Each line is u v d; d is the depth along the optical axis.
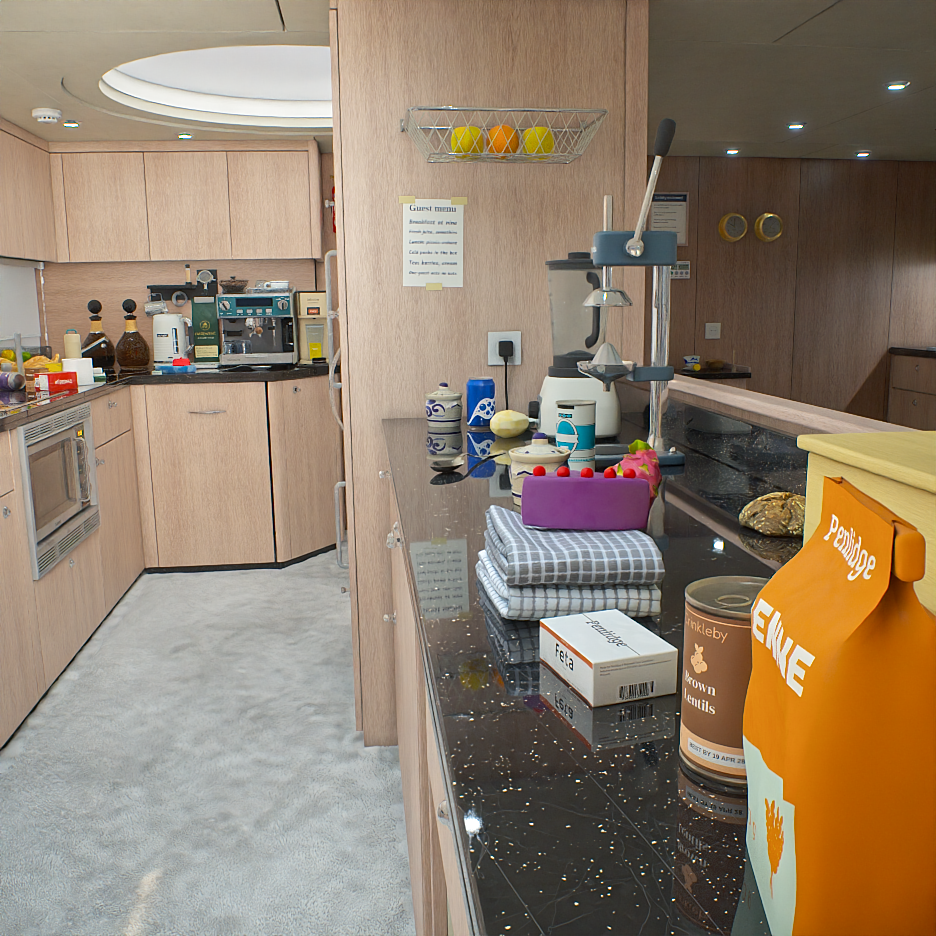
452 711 0.648
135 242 4.063
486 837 0.493
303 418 4.113
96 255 4.053
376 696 2.426
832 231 4.823
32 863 1.939
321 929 1.735
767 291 4.841
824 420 1.228
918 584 0.617
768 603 0.434
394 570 2.117
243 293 4.197
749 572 0.966
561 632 0.703
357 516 2.329
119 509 3.628
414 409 2.296
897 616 0.362
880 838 0.369
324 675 2.939
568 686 0.688
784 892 0.389
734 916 0.425
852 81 3.040
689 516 1.219
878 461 0.653
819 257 4.841
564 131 2.214
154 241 4.072
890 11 2.280
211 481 3.979
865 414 5.039
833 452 0.715
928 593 0.606
